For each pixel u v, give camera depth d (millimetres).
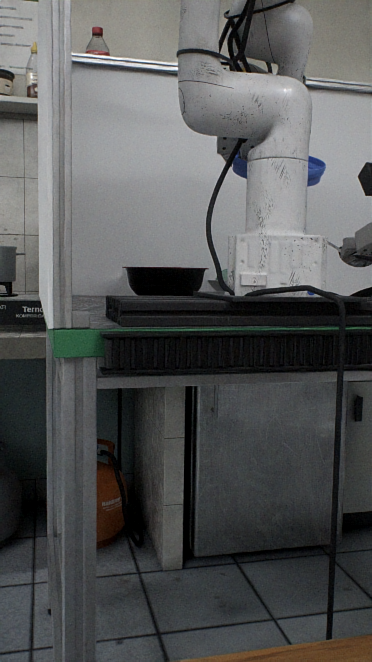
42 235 939
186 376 707
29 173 2105
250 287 731
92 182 1483
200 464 1728
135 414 2255
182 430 1726
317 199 1634
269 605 1583
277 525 1804
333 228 1654
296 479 1803
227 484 1754
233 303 715
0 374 2157
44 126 739
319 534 1840
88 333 664
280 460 1785
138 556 1843
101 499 1843
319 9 2293
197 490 1736
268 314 733
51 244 645
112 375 691
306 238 720
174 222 1544
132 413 2283
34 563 1788
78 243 1489
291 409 1777
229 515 1765
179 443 1728
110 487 1869
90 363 678
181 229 1550
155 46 2167
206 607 1569
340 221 1657
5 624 1479
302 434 1793
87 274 1502
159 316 696
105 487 1859
